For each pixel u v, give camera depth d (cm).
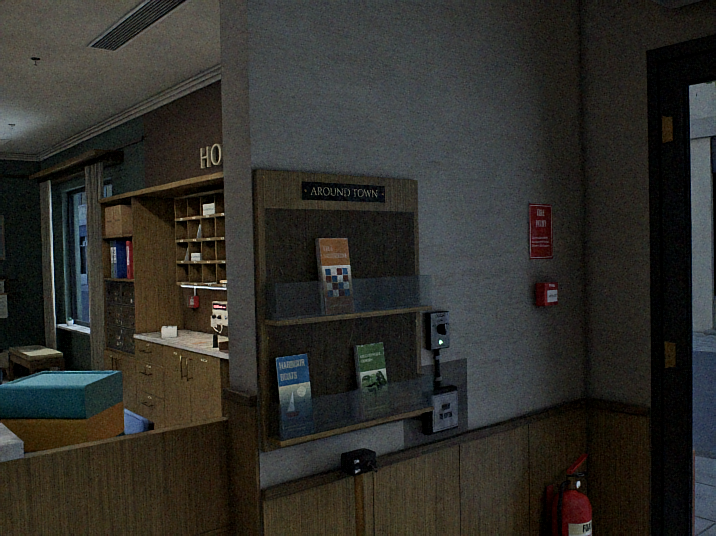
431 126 217.7
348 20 195.7
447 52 222.3
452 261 224.3
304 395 180.1
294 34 183.7
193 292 549.4
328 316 181.5
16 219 885.3
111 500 167.5
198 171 539.3
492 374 237.9
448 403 217.8
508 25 242.6
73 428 190.9
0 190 872.6
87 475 163.8
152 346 510.8
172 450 177.9
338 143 193.6
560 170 263.5
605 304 268.2
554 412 258.1
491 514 236.5
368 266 198.5
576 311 271.1
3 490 151.7
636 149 255.7
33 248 899.1
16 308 886.0
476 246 232.0
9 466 152.5
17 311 886.8
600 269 269.4
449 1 222.8
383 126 204.6
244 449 181.3
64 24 398.3
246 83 175.8
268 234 176.6
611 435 266.8
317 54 188.7
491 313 237.3
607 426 268.0
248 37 174.6
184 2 366.7
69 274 838.6
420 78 214.4
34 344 900.5
